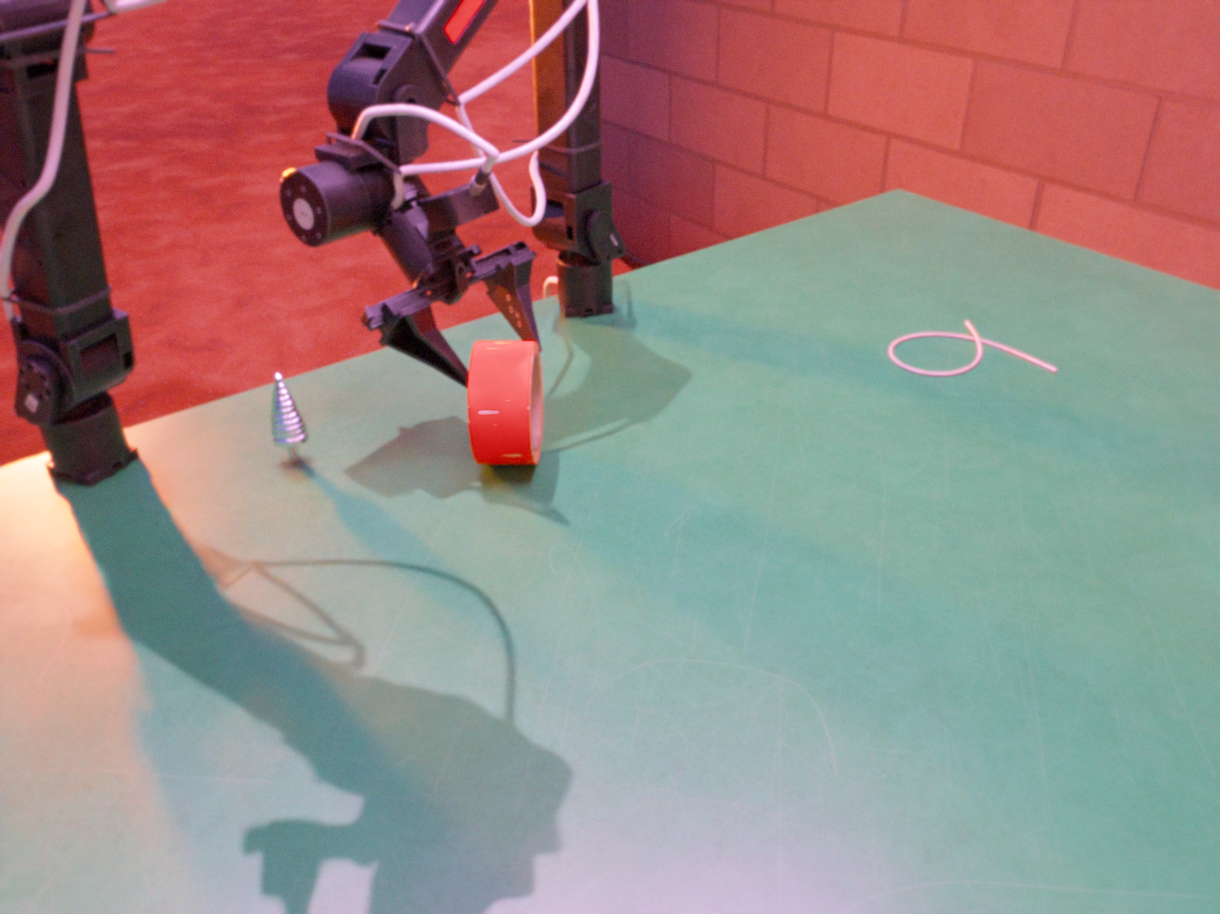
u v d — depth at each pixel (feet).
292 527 2.663
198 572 2.515
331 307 10.064
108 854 1.845
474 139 2.489
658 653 2.254
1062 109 6.529
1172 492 2.731
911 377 3.284
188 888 1.785
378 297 10.246
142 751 2.044
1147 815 1.879
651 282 3.950
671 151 9.870
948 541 2.570
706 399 3.187
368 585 2.463
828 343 3.494
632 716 2.102
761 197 9.062
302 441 2.852
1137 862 1.797
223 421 3.122
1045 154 6.725
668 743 2.041
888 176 7.836
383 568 2.516
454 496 2.769
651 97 9.844
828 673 2.194
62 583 2.487
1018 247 4.190
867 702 2.123
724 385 3.260
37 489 2.829
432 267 2.751
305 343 9.412
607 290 3.682
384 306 2.691
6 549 2.604
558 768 1.993
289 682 2.197
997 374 3.292
